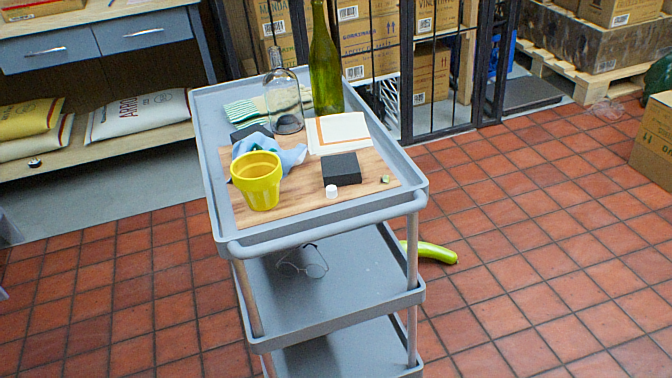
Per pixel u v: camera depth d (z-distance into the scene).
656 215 2.077
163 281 2.051
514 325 1.722
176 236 2.267
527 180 2.341
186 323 1.867
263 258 1.385
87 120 2.830
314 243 1.413
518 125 2.724
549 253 1.968
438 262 1.990
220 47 2.911
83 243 2.293
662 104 2.097
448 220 2.177
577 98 2.848
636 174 2.299
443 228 2.139
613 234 2.015
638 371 1.548
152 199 2.510
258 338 1.148
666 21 2.718
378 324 1.586
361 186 1.067
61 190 2.654
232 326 1.836
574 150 2.493
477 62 2.477
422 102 2.990
